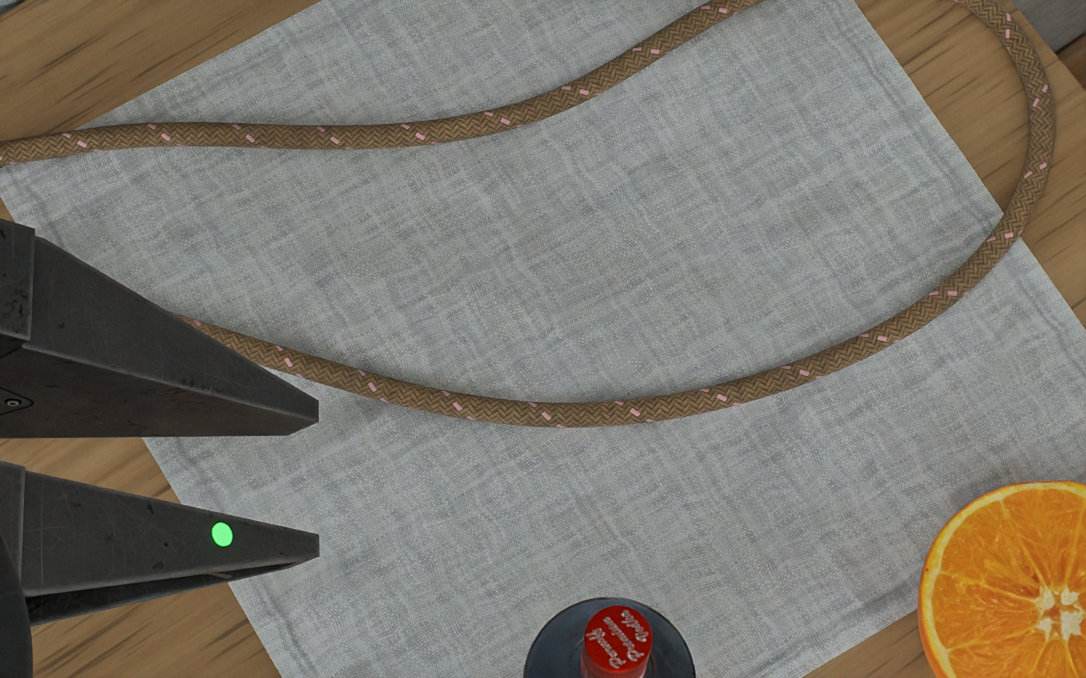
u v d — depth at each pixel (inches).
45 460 27.84
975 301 28.59
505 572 27.44
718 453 27.93
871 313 28.52
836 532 27.66
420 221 28.79
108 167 28.97
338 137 28.84
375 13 29.64
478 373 28.19
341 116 29.21
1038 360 28.36
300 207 28.84
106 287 20.49
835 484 27.85
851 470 27.90
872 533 27.67
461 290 28.50
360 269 28.60
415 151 29.07
